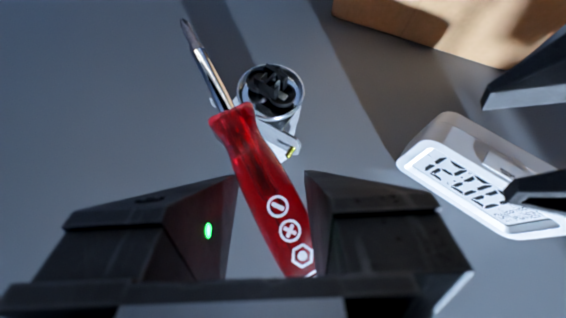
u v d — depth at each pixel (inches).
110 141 11.55
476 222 10.48
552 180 3.01
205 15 14.92
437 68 13.73
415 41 14.35
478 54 13.55
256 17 14.95
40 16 14.57
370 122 12.28
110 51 13.66
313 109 12.49
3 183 10.66
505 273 9.74
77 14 14.70
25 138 11.51
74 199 10.47
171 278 2.58
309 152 11.57
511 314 9.20
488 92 4.03
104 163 11.12
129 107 12.29
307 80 13.19
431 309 2.43
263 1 15.52
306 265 5.19
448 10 12.39
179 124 11.98
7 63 13.17
